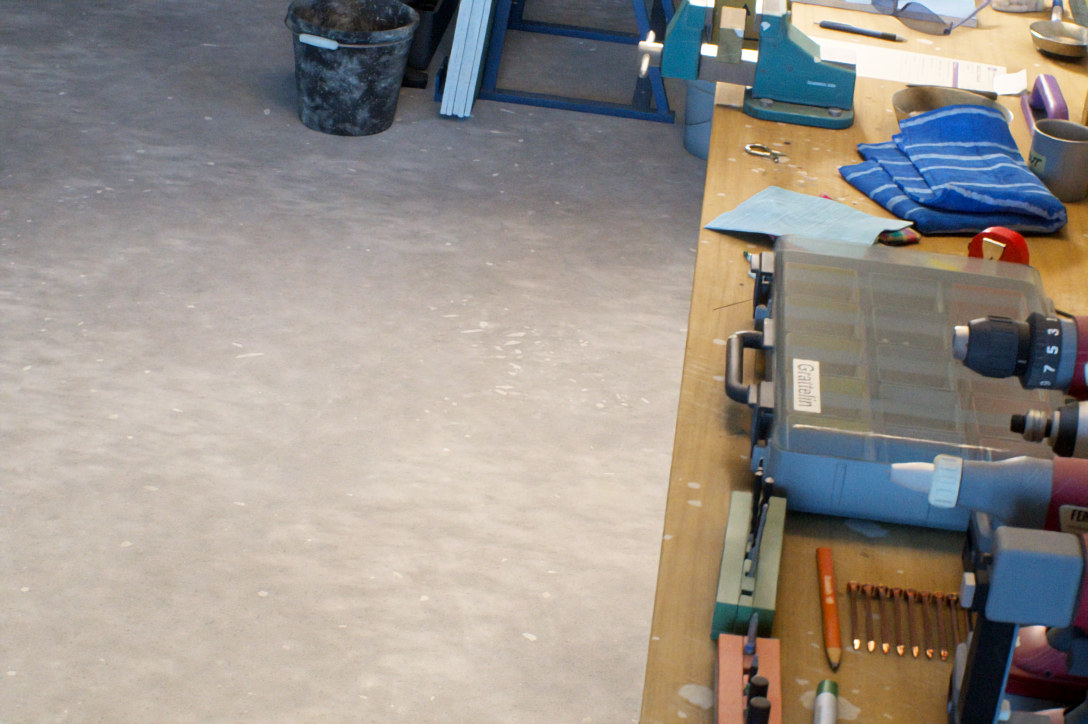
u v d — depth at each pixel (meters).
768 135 2.838
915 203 2.634
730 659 1.738
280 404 3.962
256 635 3.322
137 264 4.414
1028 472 1.638
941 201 2.602
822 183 2.711
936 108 2.939
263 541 3.556
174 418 3.880
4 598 3.338
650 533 3.693
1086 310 2.456
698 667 1.772
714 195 2.643
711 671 1.769
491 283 4.489
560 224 4.783
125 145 4.951
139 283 4.339
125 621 3.319
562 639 3.393
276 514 3.633
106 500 3.618
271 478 3.733
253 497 3.673
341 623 3.373
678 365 4.246
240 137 5.052
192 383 3.999
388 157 5.026
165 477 3.701
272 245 4.552
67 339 4.103
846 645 1.819
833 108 2.887
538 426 3.981
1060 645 1.689
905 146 2.775
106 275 4.357
